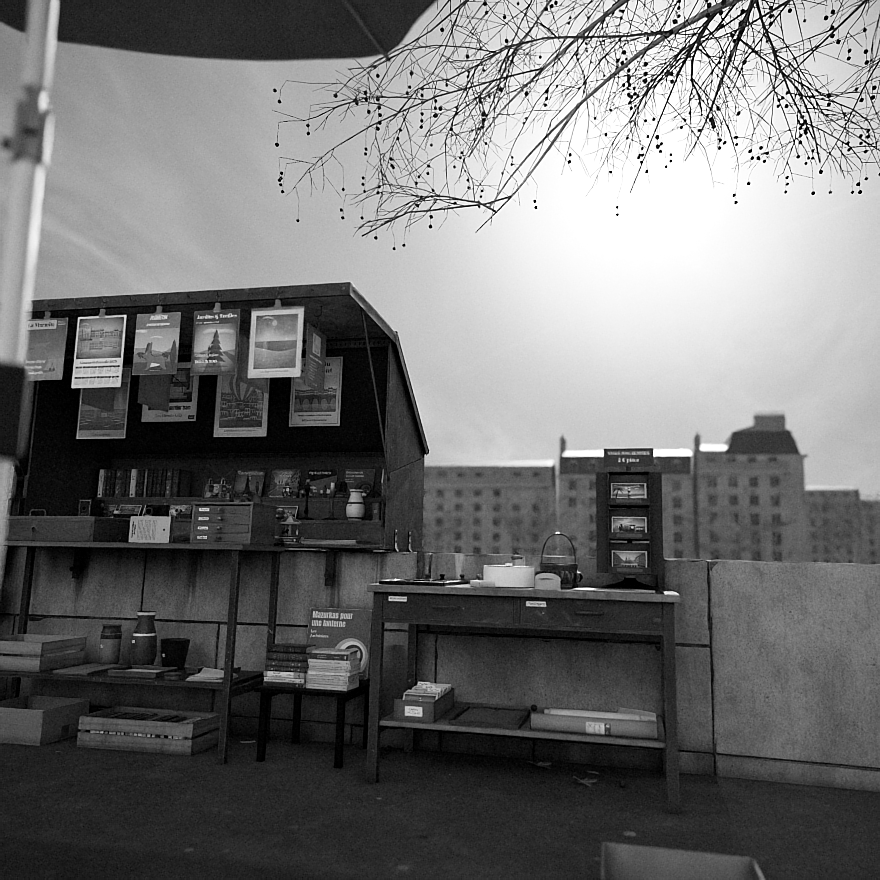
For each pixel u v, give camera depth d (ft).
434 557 12.218
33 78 3.972
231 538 11.671
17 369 3.737
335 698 12.244
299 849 7.697
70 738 12.115
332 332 12.643
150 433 15.372
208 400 14.445
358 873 7.148
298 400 12.906
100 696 13.180
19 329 3.803
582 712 10.076
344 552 12.588
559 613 9.756
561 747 11.329
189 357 13.706
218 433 13.154
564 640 11.594
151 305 11.298
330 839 7.980
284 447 15.036
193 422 14.942
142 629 12.437
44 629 13.622
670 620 9.434
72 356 14.108
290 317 10.640
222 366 10.761
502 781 10.201
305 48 6.877
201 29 6.683
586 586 11.617
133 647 12.373
